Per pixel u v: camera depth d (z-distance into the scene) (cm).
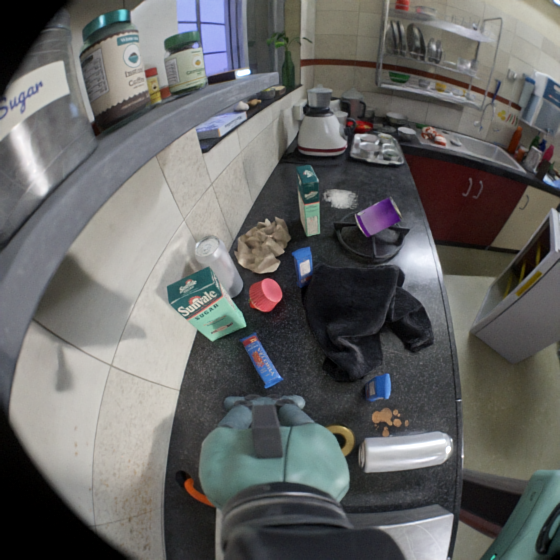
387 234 64.5
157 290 29.6
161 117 9.4
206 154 39.7
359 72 125.6
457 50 98.8
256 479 6.1
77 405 8.8
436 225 161.2
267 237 56.0
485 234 162.3
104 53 5.1
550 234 76.2
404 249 61.0
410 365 40.4
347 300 44.4
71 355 10.6
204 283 30.6
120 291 21.0
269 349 41.4
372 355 41.1
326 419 33.1
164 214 30.3
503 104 121.5
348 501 21.9
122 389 17.9
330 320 44.7
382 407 34.8
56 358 8.2
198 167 38.0
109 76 6.9
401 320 44.2
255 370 38.2
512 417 85.9
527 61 84.7
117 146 6.8
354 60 118.4
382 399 35.9
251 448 8.0
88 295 15.0
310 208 55.0
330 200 73.8
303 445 9.3
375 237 63.4
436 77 119.8
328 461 8.9
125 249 22.0
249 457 7.4
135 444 15.9
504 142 147.3
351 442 28.8
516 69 94.2
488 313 112.3
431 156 117.4
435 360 40.9
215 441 8.4
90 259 15.6
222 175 48.4
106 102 8.3
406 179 86.6
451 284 154.3
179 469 20.9
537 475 14.1
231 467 6.7
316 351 41.9
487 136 147.7
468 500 32.8
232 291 46.2
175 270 34.7
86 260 14.9
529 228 149.6
